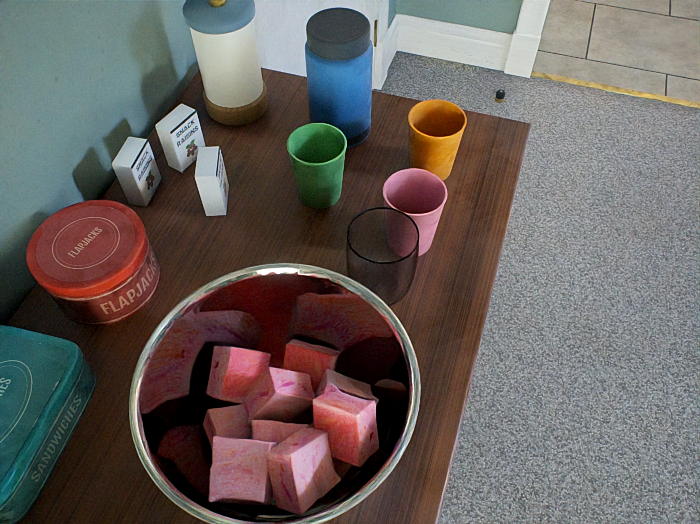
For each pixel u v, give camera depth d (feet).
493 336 5.587
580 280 5.940
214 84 2.820
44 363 2.025
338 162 2.472
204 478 1.892
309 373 2.070
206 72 2.788
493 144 2.907
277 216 2.654
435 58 7.980
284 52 4.560
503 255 6.120
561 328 5.632
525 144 2.908
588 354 5.476
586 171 6.786
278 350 2.205
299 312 2.141
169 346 1.927
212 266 2.501
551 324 5.657
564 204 6.507
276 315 2.148
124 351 2.277
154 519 1.932
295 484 1.666
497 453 4.962
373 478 1.625
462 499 4.754
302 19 4.840
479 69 7.842
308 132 2.577
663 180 6.701
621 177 6.730
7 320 2.463
